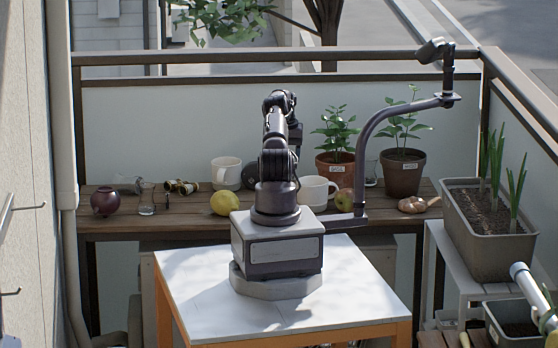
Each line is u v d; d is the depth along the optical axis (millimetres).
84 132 3879
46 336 3124
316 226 3110
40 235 3071
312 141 3938
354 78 3867
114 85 3825
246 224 3124
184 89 3854
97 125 3874
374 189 3849
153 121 3882
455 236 3278
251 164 3816
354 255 3384
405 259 4095
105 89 3837
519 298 2895
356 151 3121
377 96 3902
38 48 3105
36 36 3065
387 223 3616
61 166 3382
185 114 3881
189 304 3094
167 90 3852
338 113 3912
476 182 3424
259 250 3080
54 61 3283
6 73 2548
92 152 3902
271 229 3092
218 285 3202
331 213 3657
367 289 3176
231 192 3627
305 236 3101
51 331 3239
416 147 3967
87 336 3621
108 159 3913
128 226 3568
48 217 3255
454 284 4138
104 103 3852
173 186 3815
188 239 3600
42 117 3170
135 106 3862
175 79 3831
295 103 3660
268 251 3087
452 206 3273
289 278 3131
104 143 3895
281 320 3009
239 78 3844
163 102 3864
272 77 3849
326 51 3814
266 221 3104
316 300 3115
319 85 3878
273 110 3321
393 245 3702
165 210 3683
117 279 4052
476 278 3084
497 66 3645
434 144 3968
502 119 3710
